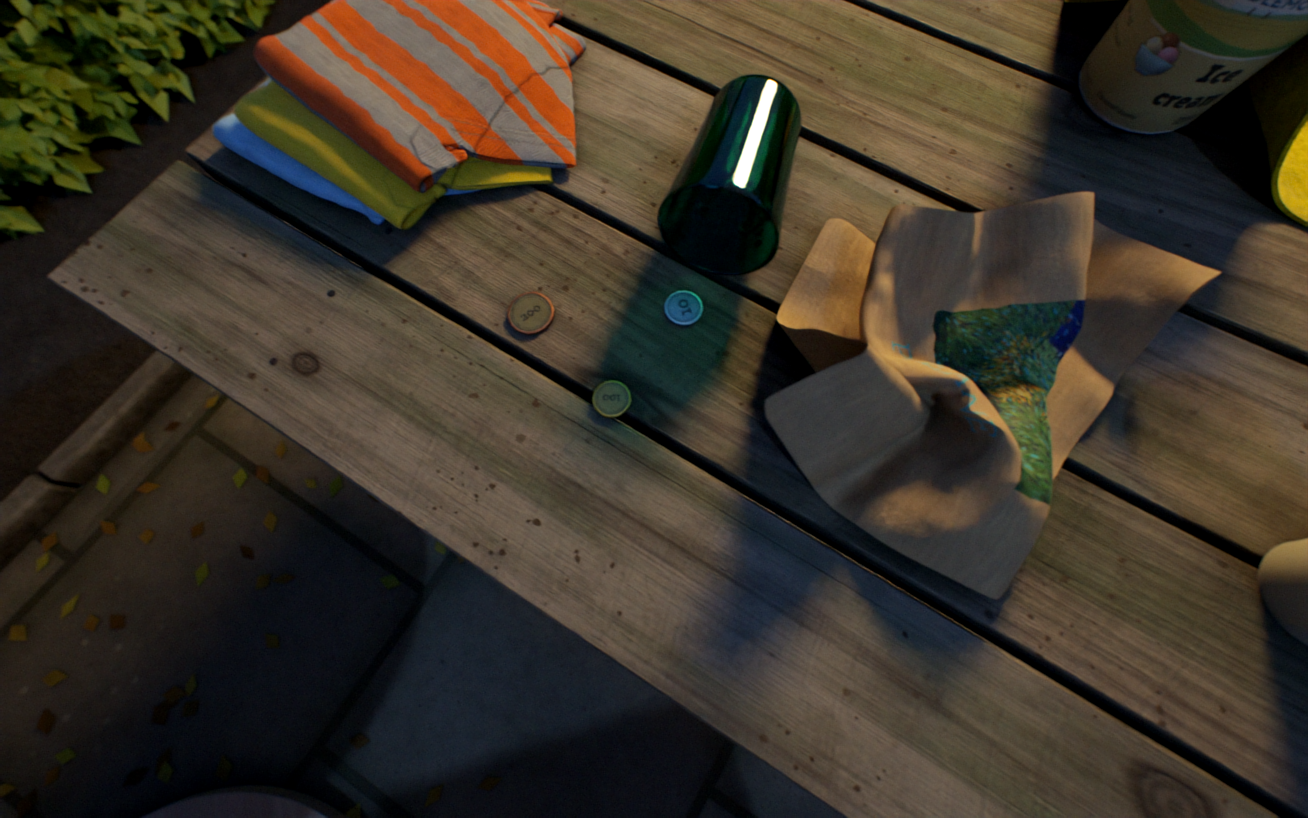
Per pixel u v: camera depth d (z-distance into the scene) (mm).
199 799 875
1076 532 290
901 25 398
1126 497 303
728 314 331
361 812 894
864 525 281
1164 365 318
